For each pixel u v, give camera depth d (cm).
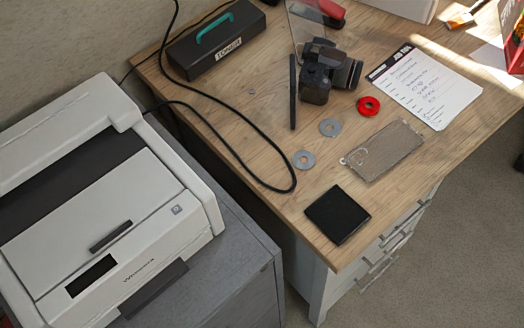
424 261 167.8
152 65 118.6
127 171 88.5
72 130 88.5
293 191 100.5
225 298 93.7
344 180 101.1
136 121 92.8
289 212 98.2
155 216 84.0
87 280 79.2
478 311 159.3
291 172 102.1
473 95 109.1
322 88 103.7
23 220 85.2
